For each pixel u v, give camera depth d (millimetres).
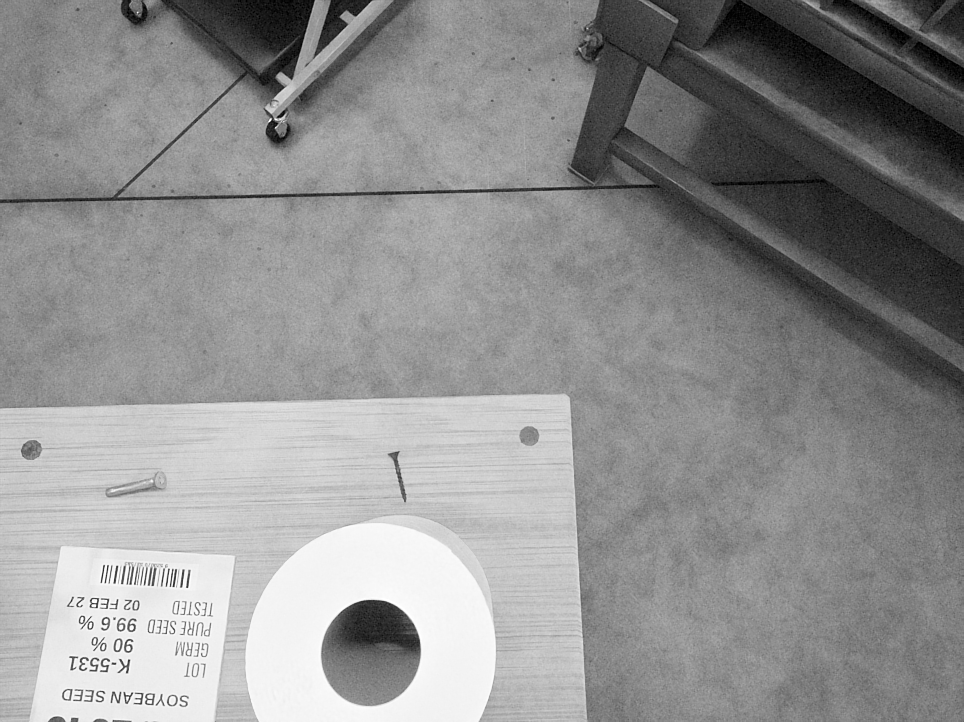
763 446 1238
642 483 1226
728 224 1167
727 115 928
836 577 1196
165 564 388
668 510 1217
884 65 712
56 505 397
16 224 1321
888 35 701
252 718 376
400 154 1347
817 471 1230
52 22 1402
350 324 1283
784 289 1294
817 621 1182
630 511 1217
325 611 295
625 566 1200
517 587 388
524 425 405
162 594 385
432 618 294
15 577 390
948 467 1231
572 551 392
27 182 1337
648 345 1274
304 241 1314
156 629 382
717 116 1361
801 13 722
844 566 1199
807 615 1184
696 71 895
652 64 912
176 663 379
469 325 1282
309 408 407
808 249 1140
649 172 1185
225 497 398
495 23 1401
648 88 1372
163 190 1334
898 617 1183
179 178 1338
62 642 381
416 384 1261
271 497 398
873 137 841
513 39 1394
